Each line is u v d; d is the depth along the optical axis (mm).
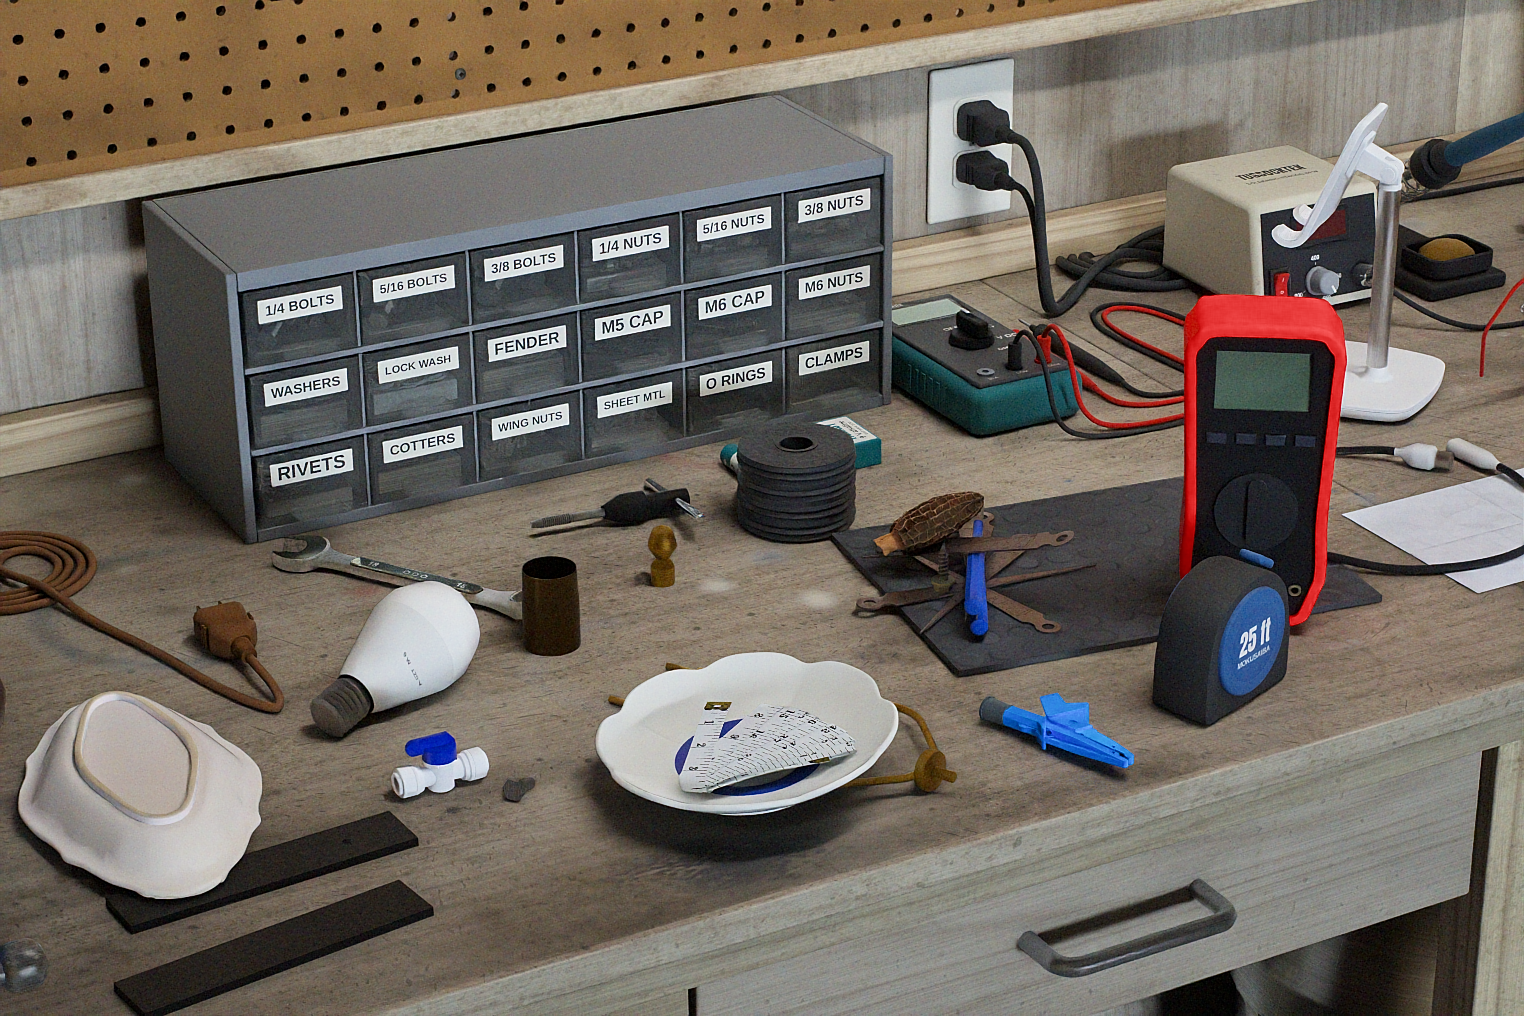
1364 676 1757
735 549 1914
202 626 1789
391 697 1710
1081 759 1675
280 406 1915
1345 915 1824
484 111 2080
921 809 1629
